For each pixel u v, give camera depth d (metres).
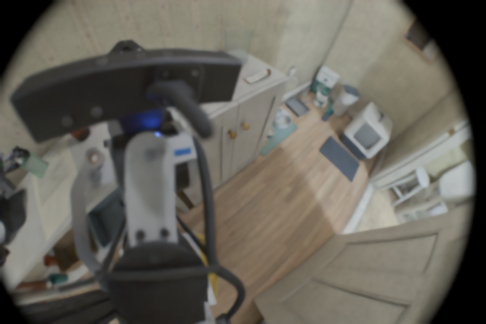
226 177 1.045
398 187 1.239
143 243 0.076
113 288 0.063
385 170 1.079
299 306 0.554
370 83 1.174
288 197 1.191
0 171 0.167
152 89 0.056
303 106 1.606
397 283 0.283
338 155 1.370
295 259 1.010
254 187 1.211
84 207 0.071
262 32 0.672
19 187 0.312
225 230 1.079
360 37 0.935
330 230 1.095
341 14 0.850
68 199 0.319
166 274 0.072
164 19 0.370
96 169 0.073
